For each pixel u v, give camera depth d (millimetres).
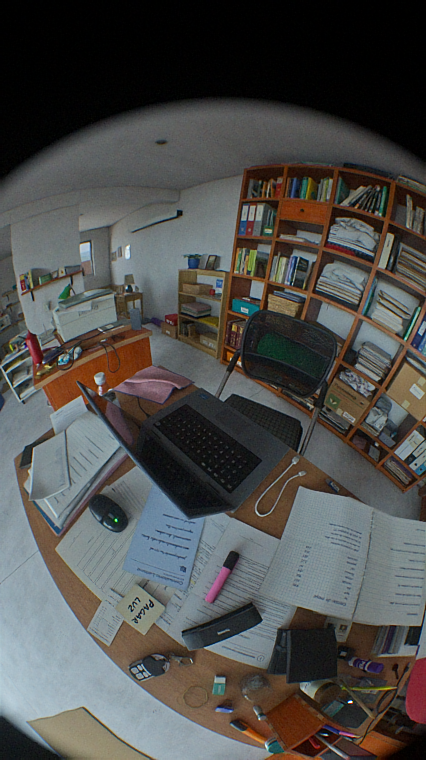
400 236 385
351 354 1207
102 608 263
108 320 1035
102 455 451
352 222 530
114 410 369
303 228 877
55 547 315
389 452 1333
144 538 373
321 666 173
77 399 566
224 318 1932
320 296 1091
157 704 390
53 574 276
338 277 919
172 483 250
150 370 747
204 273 1893
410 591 236
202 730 284
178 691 175
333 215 583
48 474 397
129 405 613
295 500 462
